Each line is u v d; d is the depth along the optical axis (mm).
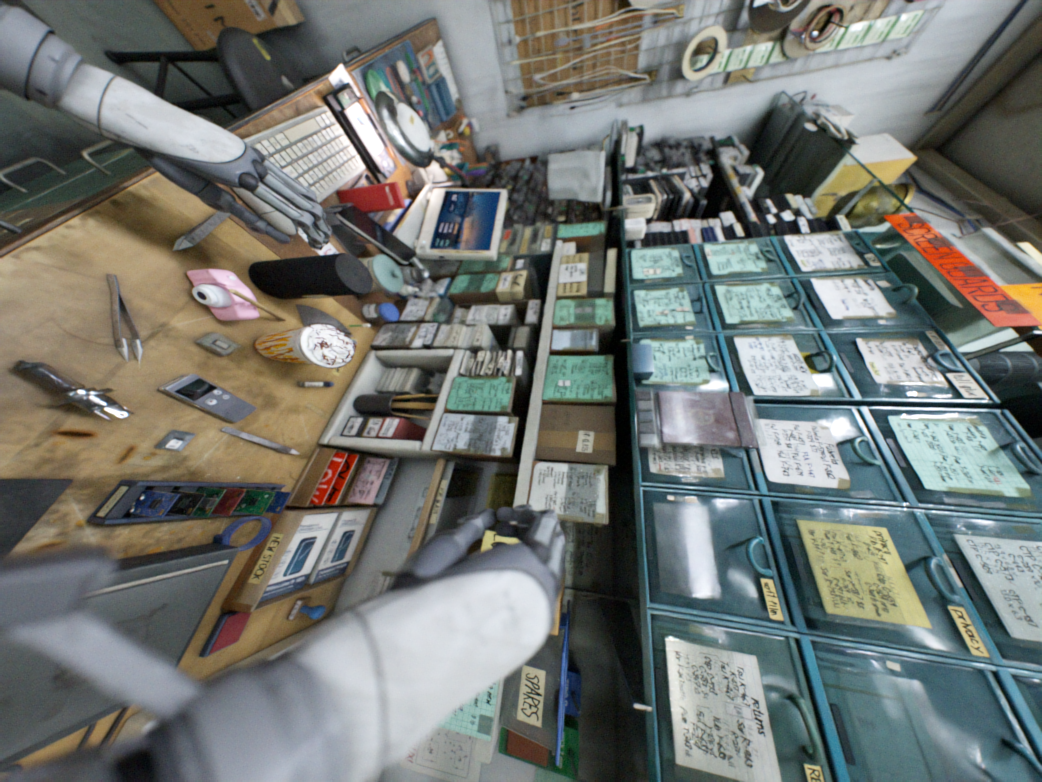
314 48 975
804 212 752
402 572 131
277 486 453
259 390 448
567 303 643
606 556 576
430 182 802
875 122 1034
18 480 255
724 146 1019
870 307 507
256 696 76
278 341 410
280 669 86
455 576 124
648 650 289
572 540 600
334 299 573
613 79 984
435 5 864
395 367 711
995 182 932
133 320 320
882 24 816
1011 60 857
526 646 124
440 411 536
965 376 419
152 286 333
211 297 359
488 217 711
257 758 66
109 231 302
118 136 224
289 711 76
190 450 372
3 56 181
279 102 457
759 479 395
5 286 249
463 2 854
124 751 66
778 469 397
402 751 93
